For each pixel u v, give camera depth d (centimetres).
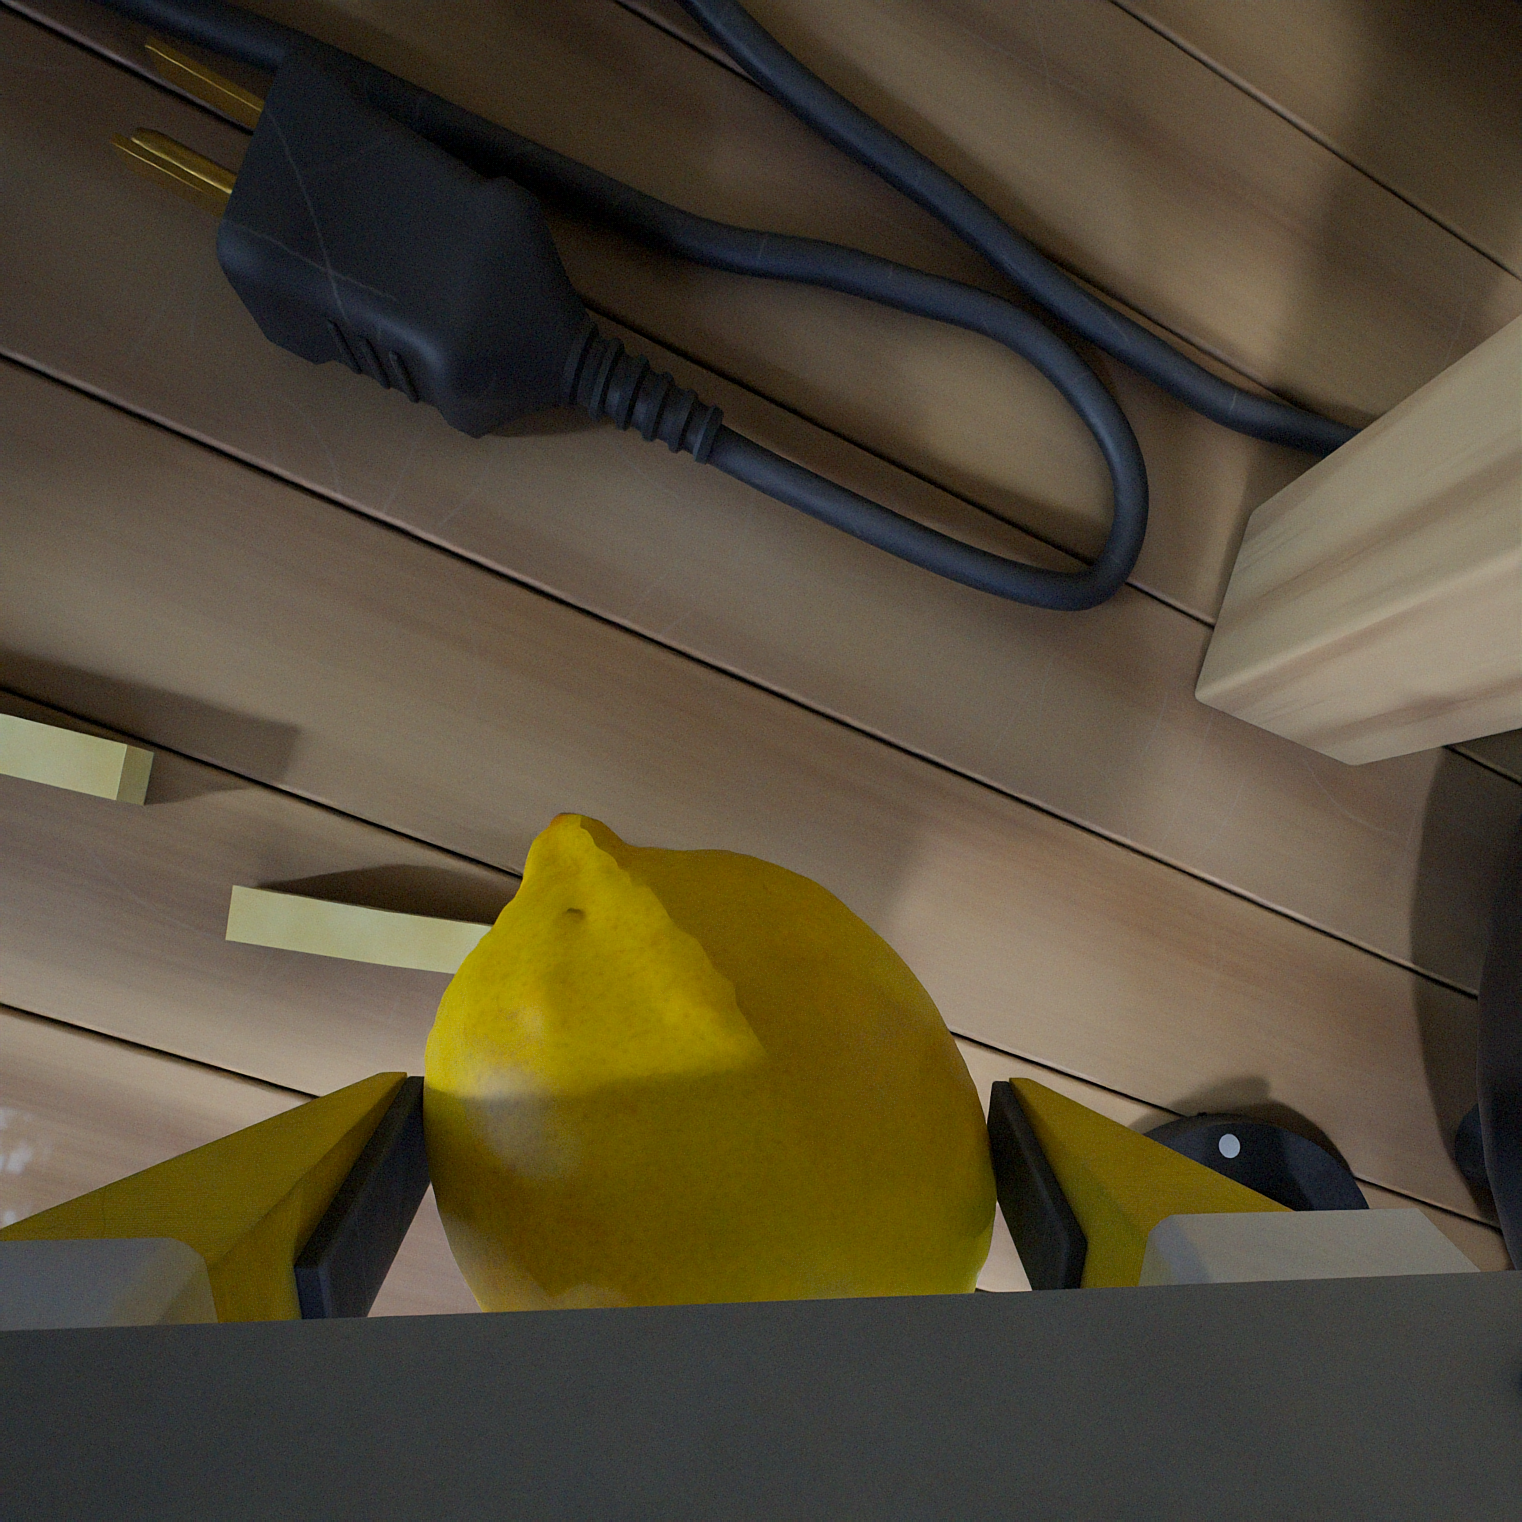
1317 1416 5.2
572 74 17.2
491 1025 9.4
